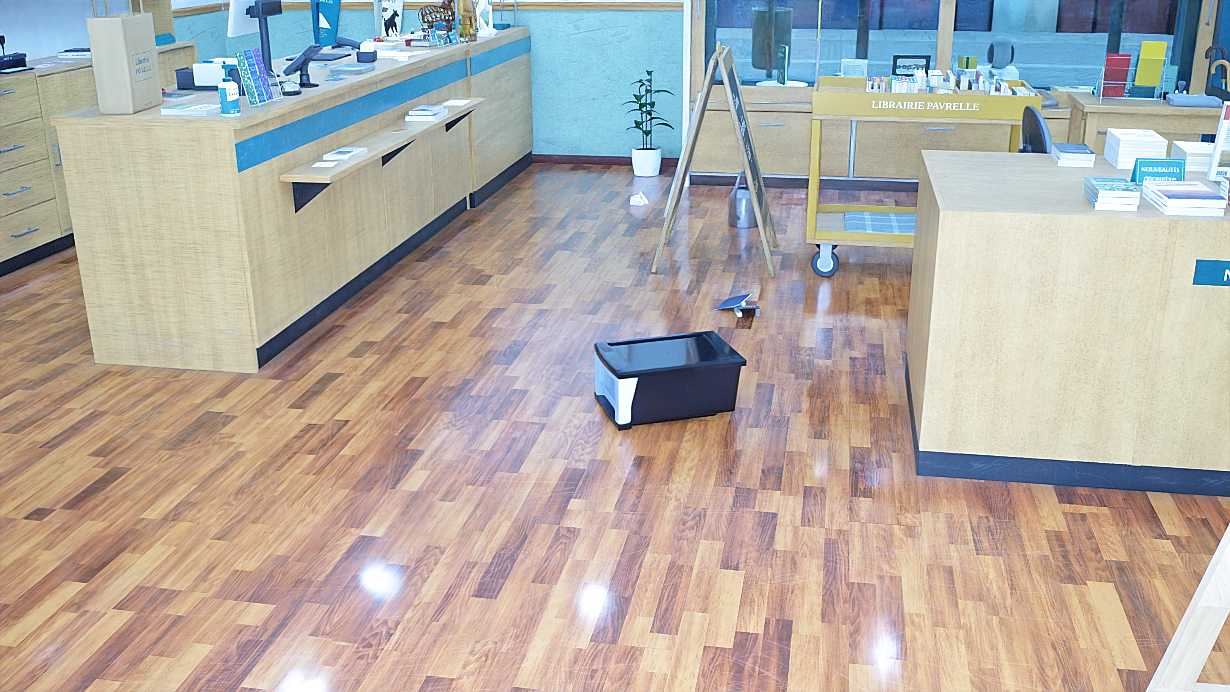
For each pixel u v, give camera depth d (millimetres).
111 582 2896
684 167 5213
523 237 6029
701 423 3792
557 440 3677
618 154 7757
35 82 5514
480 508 3256
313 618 2744
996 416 3295
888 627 2690
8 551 3041
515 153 7384
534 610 2771
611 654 2602
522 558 2999
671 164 7702
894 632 2670
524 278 5340
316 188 4382
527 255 5705
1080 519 3161
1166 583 2849
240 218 4045
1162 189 3160
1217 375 3140
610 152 7763
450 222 6343
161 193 4067
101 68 4021
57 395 4059
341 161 4514
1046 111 6603
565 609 2774
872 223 5420
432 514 3225
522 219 6391
